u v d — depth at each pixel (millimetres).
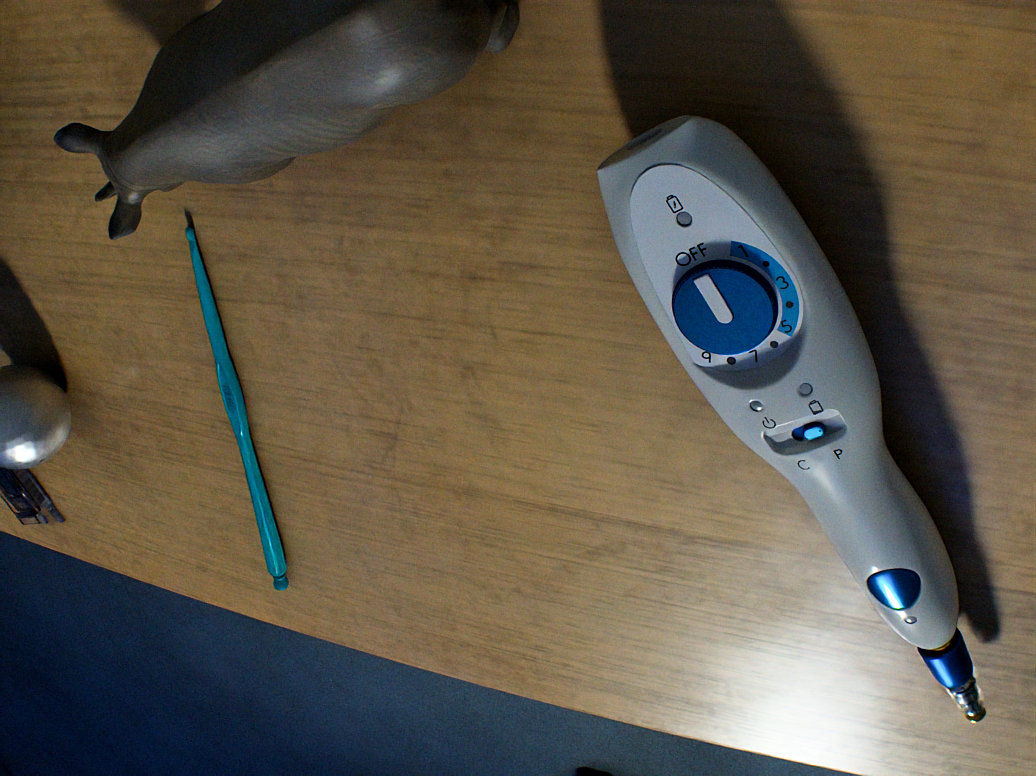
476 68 196
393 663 1791
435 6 141
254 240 251
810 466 196
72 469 368
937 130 168
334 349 266
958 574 232
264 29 147
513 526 284
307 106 155
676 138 168
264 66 148
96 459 355
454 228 225
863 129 174
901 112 169
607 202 183
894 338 199
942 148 170
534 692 339
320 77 147
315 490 311
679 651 293
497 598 310
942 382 201
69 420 324
